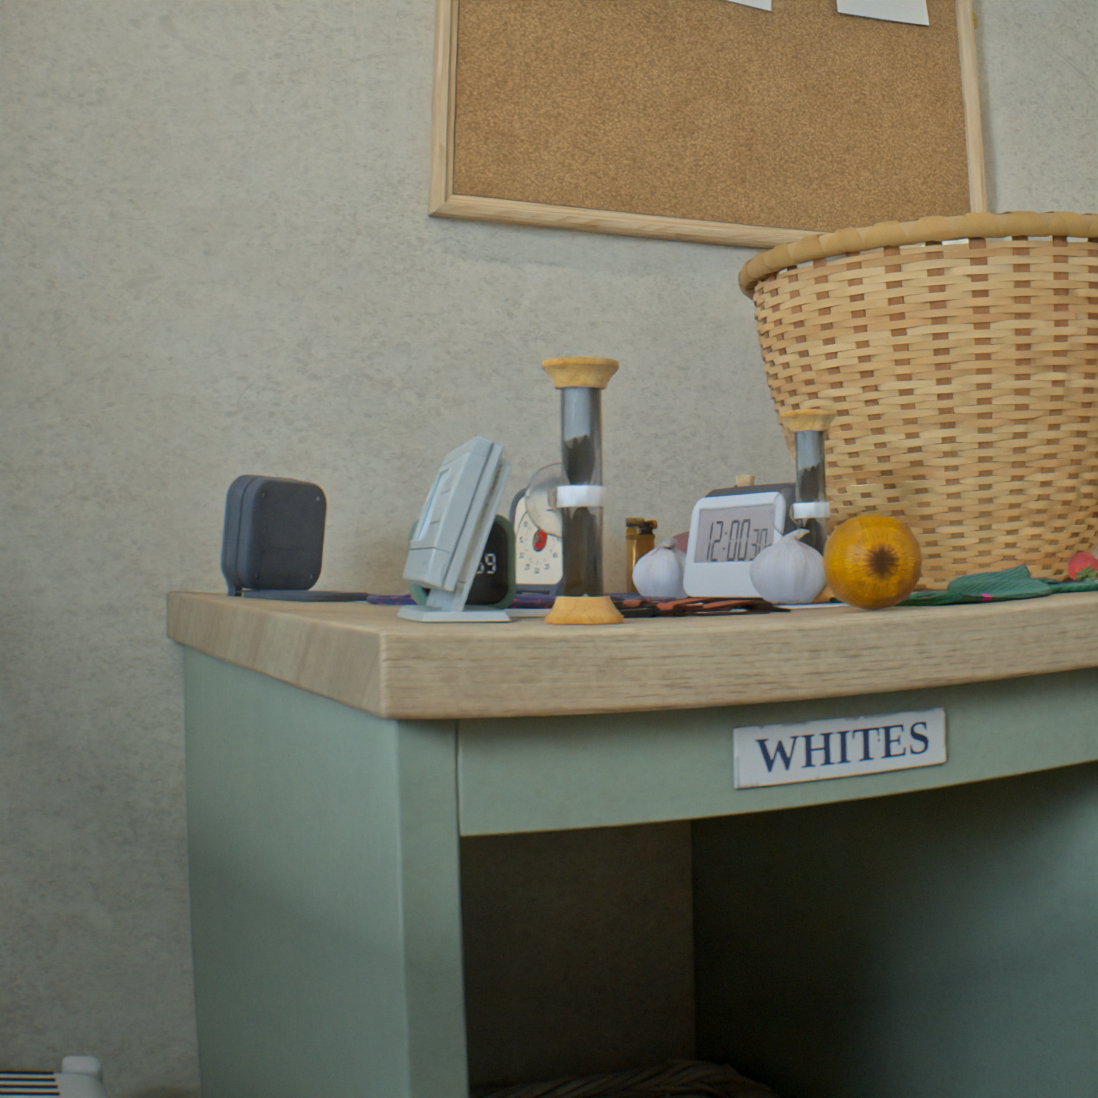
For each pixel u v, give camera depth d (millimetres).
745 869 1195
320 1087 701
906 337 1143
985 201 1637
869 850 1050
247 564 1057
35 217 1175
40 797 1035
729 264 1483
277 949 798
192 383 1202
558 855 1224
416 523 886
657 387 1408
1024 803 915
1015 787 926
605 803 667
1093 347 1150
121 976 1015
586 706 648
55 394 1143
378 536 1240
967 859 953
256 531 1068
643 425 1390
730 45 1543
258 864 851
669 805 682
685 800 686
